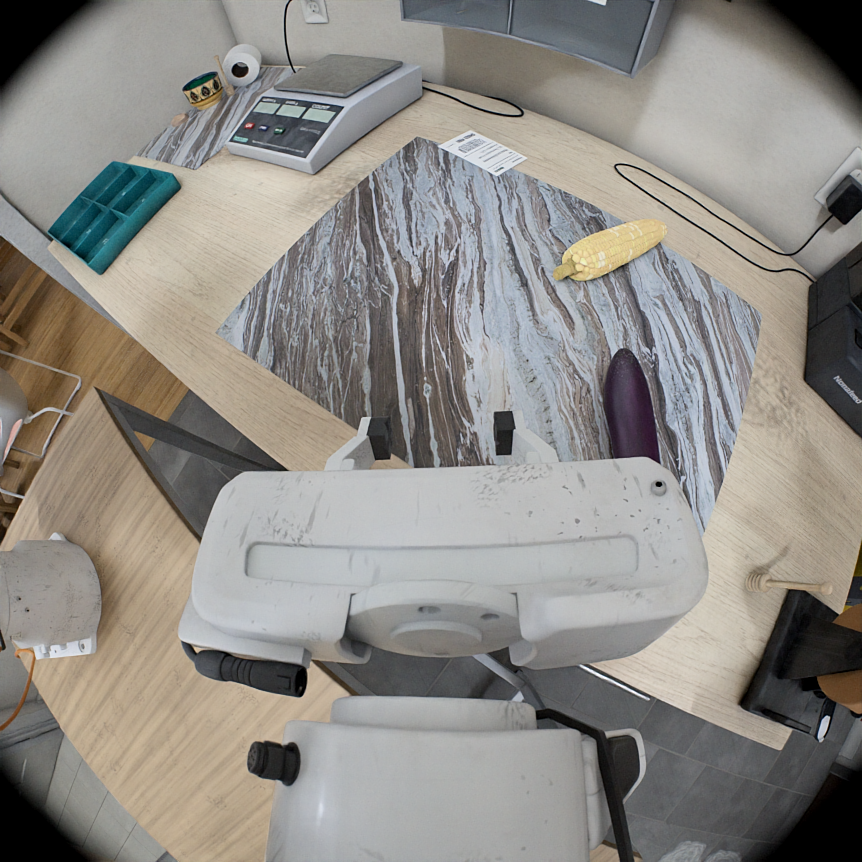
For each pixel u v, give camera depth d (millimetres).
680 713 968
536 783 56
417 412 358
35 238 486
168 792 286
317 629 105
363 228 426
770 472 328
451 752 58
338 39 515
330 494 146
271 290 406
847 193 251
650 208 433
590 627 91
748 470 330
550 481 141
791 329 377
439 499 140
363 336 383
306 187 457
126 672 335
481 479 145
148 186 491
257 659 113
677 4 222
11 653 752
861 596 301
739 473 330
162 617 357
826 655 202
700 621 292
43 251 521
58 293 1618
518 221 422
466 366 370
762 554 304
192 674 339
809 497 316
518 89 484
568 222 422
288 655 110
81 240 473
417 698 77
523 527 127
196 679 337
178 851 253
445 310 388
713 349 369
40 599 271
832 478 319
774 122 276
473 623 108
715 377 359
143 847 776
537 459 160
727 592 297
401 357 375
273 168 478
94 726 307
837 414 341
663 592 93
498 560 121
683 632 290
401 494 143
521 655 118
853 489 312
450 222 424
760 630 281
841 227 311
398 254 412
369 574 121
